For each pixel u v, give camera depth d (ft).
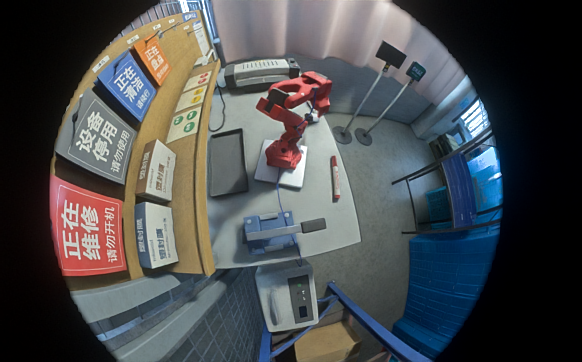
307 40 1.543
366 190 3.979
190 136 0.667
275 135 1.449
